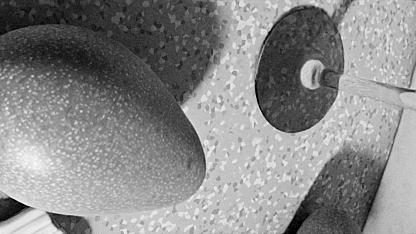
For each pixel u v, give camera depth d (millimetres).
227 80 213
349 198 249
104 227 210
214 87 211
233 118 217
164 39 201
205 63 208
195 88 209
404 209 233
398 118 250
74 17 190
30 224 188
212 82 211
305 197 239
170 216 218
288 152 230
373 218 251
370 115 242
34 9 186
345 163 243
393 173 246
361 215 255
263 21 212
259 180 228
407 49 242
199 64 207
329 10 221
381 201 249
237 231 230
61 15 189
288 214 238
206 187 220
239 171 223
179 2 200
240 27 210
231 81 213
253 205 230
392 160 248
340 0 222
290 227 240
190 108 210
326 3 220
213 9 205
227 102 215
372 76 237
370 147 247
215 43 208
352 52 230
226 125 217
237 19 208
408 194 233
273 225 236
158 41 201
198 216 222
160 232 218
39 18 187
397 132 249
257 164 226
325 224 215
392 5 233
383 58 238
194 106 211
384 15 233
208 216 224
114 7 194
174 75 205
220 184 222
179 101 208
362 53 232
